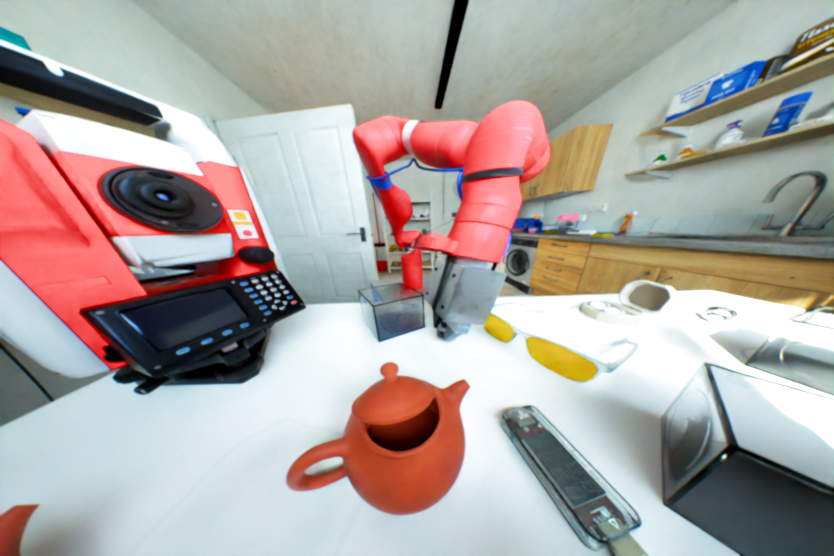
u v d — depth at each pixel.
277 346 0.256
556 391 0.171
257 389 0.186
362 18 1.044
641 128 1.483
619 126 1.634
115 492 0.114
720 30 1.091
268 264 0.223
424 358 0.221
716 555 0.085
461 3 0.949
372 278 1.643
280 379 0.198
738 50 1.037
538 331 0.267
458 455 0.104
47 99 0.631
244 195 0.195
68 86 0.126
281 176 1.385
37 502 0.111
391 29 1.107
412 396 0.102
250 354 0.206
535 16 1.068
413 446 0.130
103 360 0.127
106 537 0.097
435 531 0.095
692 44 1.198
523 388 0.175
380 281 0.978
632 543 0.085
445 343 0.248
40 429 0.155
